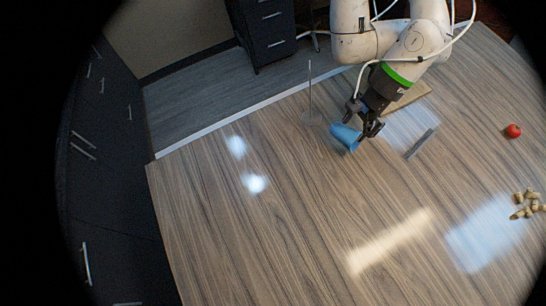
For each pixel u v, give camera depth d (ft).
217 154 2.603
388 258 2.057
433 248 2.070
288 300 1.947
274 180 2.435
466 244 2.063
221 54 7.394
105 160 3.580
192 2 5.692
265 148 2.608
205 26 6.469
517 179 2.308
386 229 2.169
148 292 3.174
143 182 4.596
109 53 5.094
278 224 2.235
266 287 1.999
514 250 1.995
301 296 1.957
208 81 6.865
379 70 1.758
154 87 6.934
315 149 2.574
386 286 1.957
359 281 1.988
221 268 2.080
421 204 2.254
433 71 3.031
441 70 3.038
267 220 2.256
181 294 1.987
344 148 2.563
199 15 6.101
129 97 5.551
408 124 2.665
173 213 2.325
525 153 2.440
